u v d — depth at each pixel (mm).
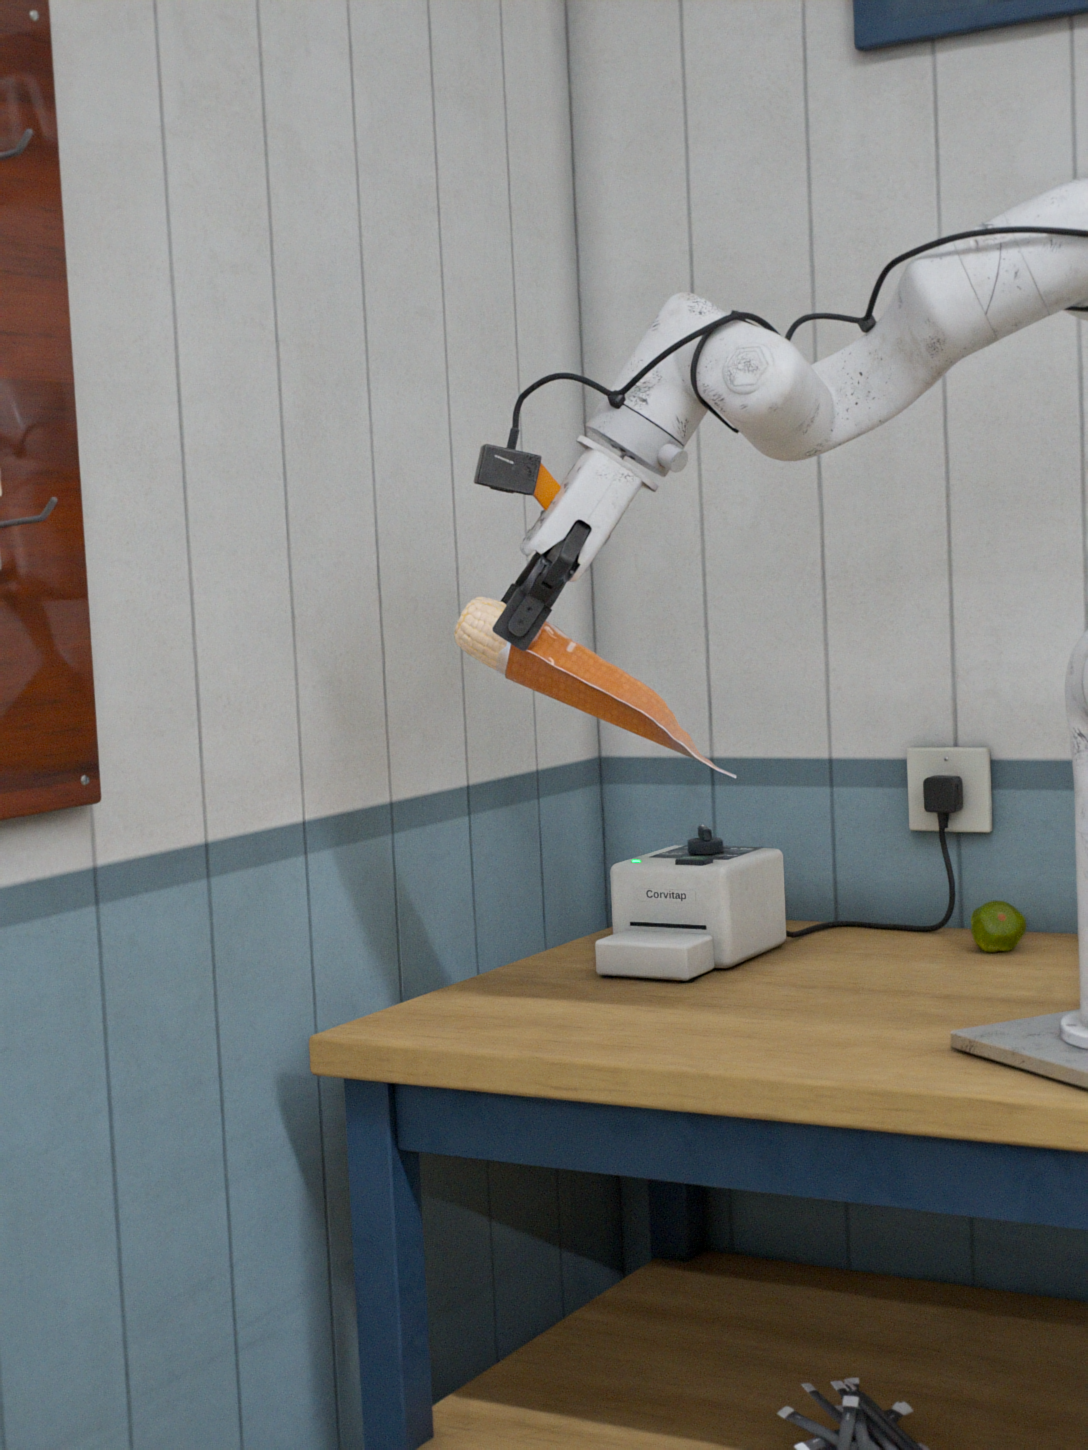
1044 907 2127
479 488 2148
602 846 2367
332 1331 1933
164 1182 1735
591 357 2322
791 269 2198
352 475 1961
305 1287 1898
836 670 2214
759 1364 1995
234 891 1813
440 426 2087
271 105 1858
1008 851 2140
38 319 1582
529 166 2233
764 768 2265
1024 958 1997
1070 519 2078
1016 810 2132
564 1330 2105
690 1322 2111
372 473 1988
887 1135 1591
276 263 1864
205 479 1780
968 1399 1892
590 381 1685
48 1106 1621
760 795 2270
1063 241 1575
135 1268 1705
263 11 1849
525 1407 1920
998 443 2107
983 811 2135
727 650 2273
